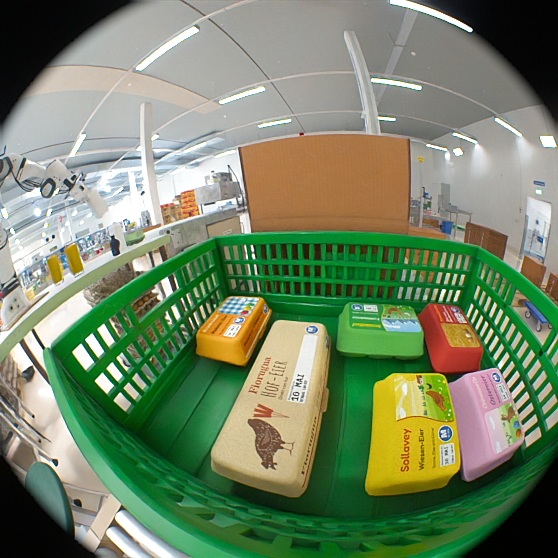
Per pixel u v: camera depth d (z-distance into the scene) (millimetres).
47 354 74
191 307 341
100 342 155
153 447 162
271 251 398
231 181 1726
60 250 5614
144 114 3276
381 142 228
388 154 236
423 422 118
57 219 9017
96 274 537
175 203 12337
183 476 108
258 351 337
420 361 257
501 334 154
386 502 87
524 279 106
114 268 628
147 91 2489
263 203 350
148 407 211
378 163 251
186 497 53
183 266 308
